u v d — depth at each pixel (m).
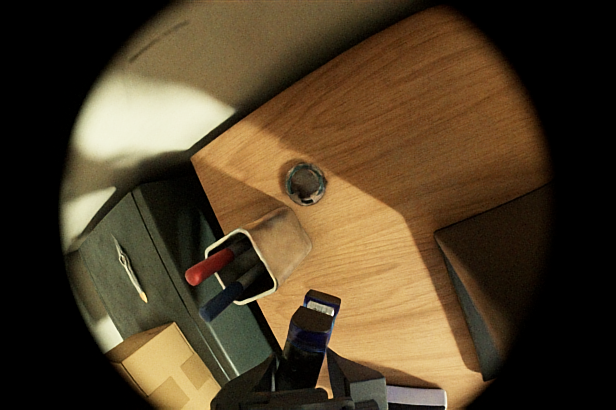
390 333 0.270
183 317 0.325
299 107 0.242
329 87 0.226
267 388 0.132
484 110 0.181
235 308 0.360
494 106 0.176
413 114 0.204
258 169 0.280
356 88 0.217
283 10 0.148
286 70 0.236
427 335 0.252
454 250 0.073
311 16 0.166
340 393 0.124
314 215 0.268
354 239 0.257
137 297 0.372
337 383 0.132
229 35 0.152
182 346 0.328
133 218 0.311
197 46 0.148
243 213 0.306
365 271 0.262
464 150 0.196
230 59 0.180
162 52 0.136
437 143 0.203
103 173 0.258
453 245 0.085
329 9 0.165
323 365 0.324
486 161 0.190
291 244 0.235
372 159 0.228
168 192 0.324
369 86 0.212
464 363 0.243
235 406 0.097
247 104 0.276
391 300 0.259
